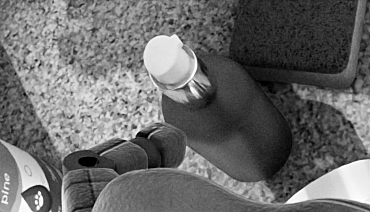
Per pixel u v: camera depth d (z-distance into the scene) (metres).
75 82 0.479
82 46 0.485
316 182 0.350
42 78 0.489
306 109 0.420
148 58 0.302
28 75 0.493
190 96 0.317
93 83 0.474
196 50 0.455
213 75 0.330
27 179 0.401
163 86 0.310
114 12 0.484
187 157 0.437
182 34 0.462
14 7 0.515
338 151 0.407
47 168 0.435
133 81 0.464
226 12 0.456
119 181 0.193
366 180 0.350
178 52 0.297
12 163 0.392
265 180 0.417
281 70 0.408
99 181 0.231
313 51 0.395
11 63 0.501
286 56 0.399
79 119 0.470
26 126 0.482
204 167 0.431
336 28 0.394
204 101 0.327
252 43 0.408
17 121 0.486
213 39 0.454
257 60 0.404
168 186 0.185
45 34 0.498
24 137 0.480
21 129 0.483
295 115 0.422
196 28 0.460
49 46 0.494
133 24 0.476
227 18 0.455
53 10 0.502
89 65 0.479
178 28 0.464
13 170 0.390
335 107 0.415
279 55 0.401
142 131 0.267
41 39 0.498
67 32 0.492
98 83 0.473
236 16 0.417
